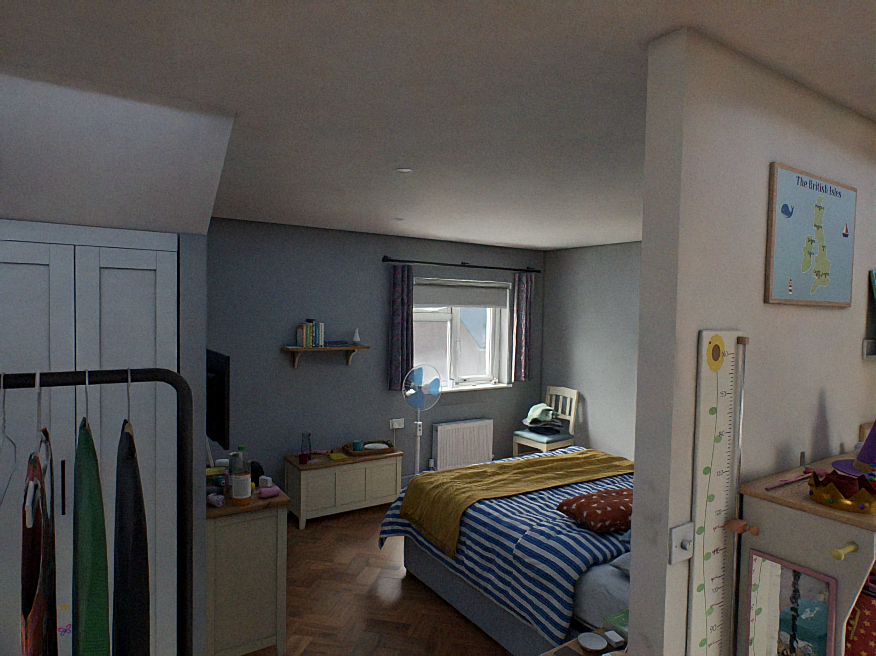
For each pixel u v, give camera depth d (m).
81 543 0.807
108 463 2.121
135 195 2.006
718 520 1.394
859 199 1.805
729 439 1.406
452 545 3.002
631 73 1.505
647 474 1.342
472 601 2.921
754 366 1.482
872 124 1.836
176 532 2.260
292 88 1.658
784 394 1.582
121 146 1.832
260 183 2.972
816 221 1.613
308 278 4.586
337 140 2.170
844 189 1.707
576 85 1.593
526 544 2.544
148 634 0.823
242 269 4.289
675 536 1.299
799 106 1.555
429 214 3.851
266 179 2.874
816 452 1.714
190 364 2.260
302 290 4.562
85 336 2.054
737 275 1.415
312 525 4.267
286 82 1.614
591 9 1.190
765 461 1.539
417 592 3.297
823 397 1.724
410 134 2.076
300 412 4.600
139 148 1.859
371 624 2.955
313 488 4.234
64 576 2.052
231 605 2.518
